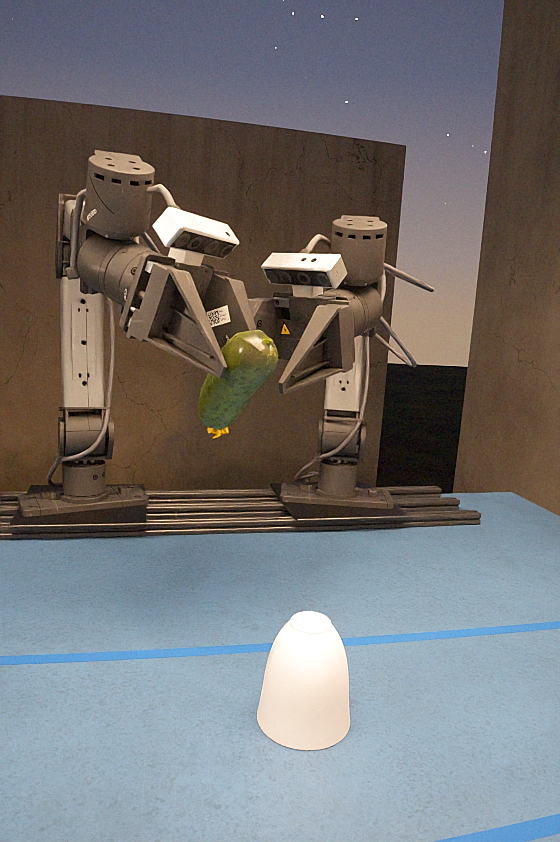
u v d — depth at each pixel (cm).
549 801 41.5
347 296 60.0
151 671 54.6
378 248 63.6
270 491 105.0
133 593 69.3
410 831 38.6
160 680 53.4
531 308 256.2
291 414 383.7
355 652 59.9
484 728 49.3
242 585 73.2
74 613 63.9
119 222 53.5
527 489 257.3
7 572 72.1
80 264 57.0
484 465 290.0
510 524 101.0
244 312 56.1
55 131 319.6
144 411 361.4
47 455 352.9
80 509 87.5
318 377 57.8
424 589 74.9
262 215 354.9
